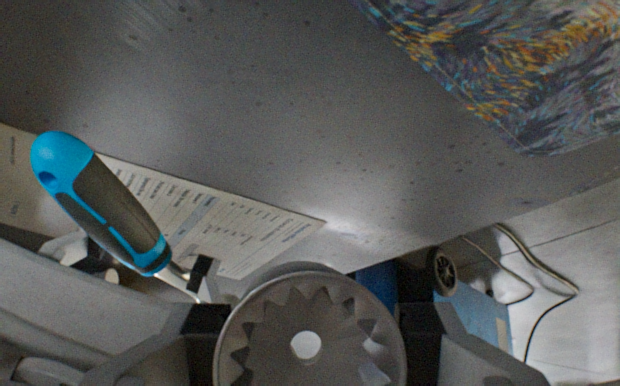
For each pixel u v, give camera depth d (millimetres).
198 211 440
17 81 292
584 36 234
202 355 117
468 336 113
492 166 347
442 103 290
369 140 327
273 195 405
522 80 266
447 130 313
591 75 257
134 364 102
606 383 82
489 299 2747
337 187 387
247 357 130
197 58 268
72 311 227
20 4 235
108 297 240
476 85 272
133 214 260
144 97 301
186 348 116
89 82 291
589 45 238
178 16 243
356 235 468
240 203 420
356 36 248
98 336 223
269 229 466
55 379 191
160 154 359
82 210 245
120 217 254
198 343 116
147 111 314
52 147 231
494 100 283
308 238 482
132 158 366
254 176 379
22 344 208
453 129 311
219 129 326
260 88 287
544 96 276
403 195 392
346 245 492
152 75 283
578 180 356
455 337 113
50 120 328
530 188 371
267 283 111
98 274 583
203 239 498
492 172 354
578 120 293
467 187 375
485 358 104
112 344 223
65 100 308
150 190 409
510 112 291
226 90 291
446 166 350
